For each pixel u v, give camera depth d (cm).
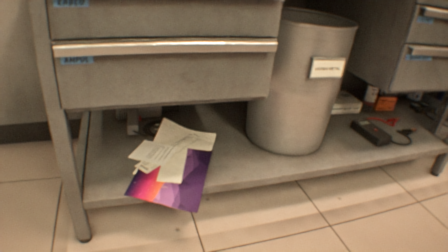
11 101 121.3
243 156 107.5
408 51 89.8
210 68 73.9
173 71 71.5
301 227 103.1
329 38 87.6
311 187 122.0
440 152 123.9
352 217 108.4
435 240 99.4
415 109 166.0
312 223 105.0
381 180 128.9
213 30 69.4
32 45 113.6
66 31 60.1
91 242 90.2
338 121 136.8
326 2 122.1
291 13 115.0
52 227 93.2
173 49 66.3
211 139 115.1
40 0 55.6
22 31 109.9
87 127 116.6
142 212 103.4
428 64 95.3
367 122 130.2
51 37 59.7
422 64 94.4
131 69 68.3
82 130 114.4
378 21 97.3
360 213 110.4
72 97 67.2
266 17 71.5
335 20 109.0
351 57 111.8
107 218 99.4
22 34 110.4
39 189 107.4
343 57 92.8
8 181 109.0
